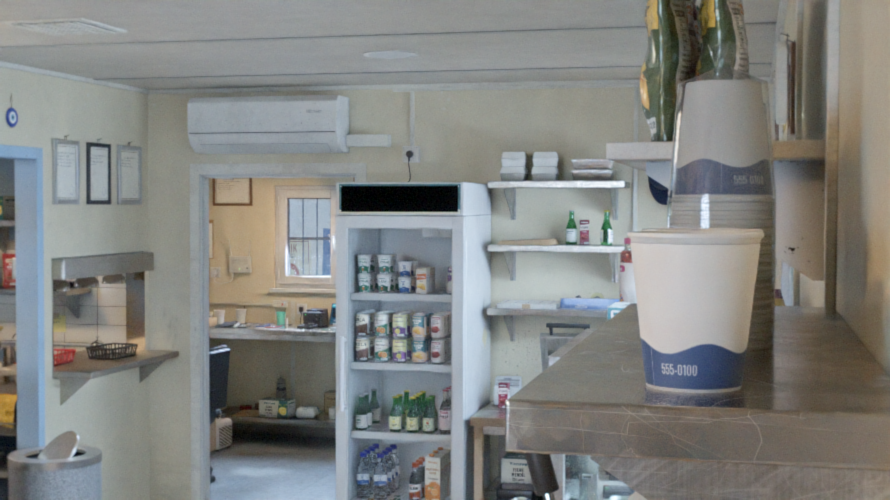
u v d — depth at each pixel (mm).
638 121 6000
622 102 6016
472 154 6203
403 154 6244
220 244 10106
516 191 6156
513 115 6146
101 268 6050
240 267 10034
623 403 686
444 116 6231
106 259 6095
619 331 1076
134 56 5113
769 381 772
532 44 4696
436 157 6248
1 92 5334
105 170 6177
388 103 6299
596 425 687
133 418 6505
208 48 4843
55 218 5757
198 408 6600
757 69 5536
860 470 719
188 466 6634
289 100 6219
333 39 4569
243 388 10101
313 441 9780
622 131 6020
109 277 6395
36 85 5592
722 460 671
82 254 5992
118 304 6695
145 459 6639
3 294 6586
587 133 6061
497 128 6168
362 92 6330
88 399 6062
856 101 1097
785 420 662
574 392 725
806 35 2206
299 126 6206
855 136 1103
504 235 6178
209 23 4174
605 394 717
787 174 1441
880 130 884
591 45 4721
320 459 9090
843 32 1270
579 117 6068
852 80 1145
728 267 715
